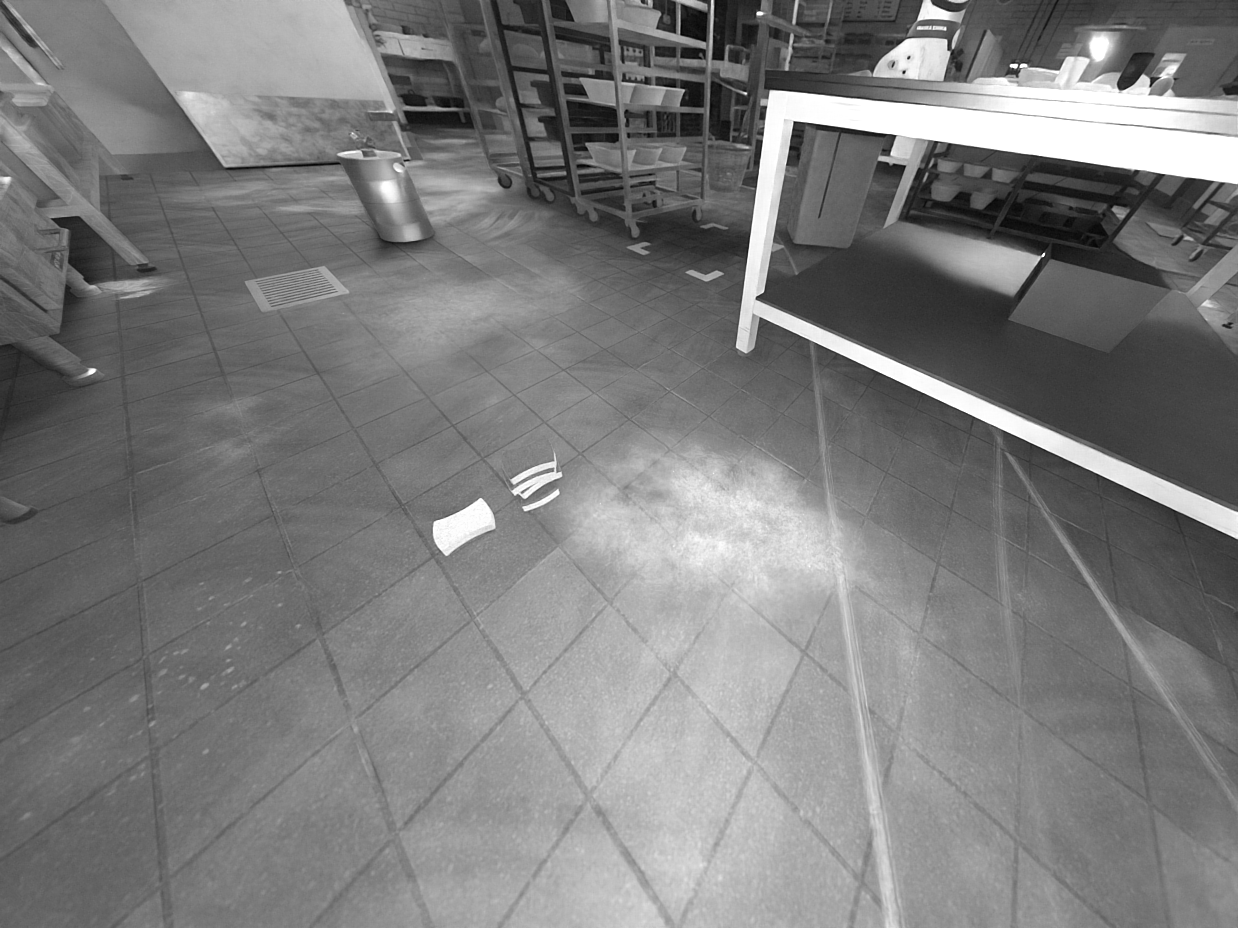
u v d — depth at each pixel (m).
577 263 1.658
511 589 0.595
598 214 2.111
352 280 1.349
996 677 0.560
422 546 0.635
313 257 1.467
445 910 0.365
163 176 2.103
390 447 0.789
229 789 0.411
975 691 0.544
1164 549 0.764
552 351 1.115
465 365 1.027
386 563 0.609
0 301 0.719
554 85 1.746
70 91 1.870
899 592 0.647
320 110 2.476
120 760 0.420
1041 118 0.525
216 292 1.204
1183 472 0.630
